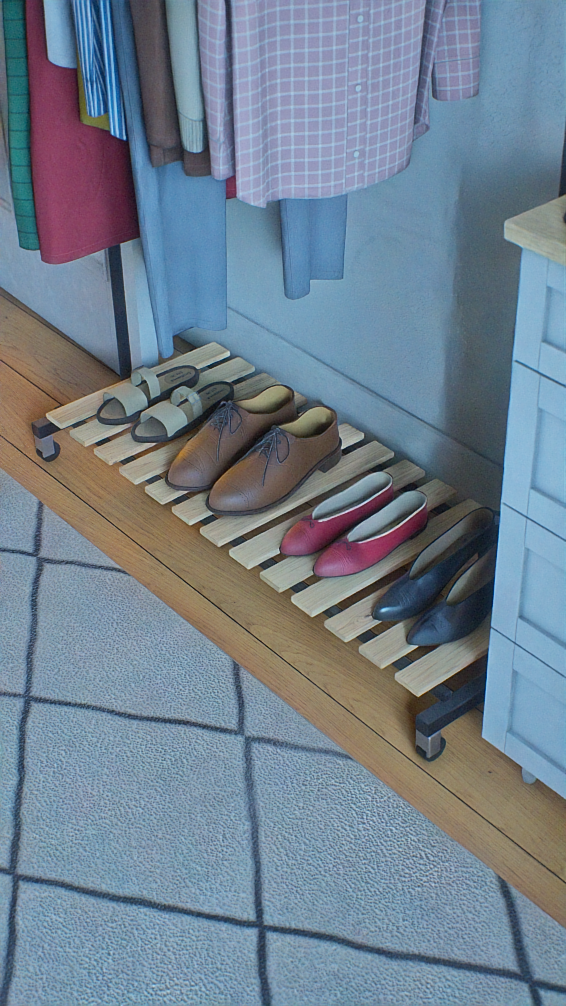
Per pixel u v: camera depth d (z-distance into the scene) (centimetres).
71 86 241.2
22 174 252.8
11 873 213.6
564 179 187.5
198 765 229.9
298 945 202.6
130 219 261.8
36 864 214.8
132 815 221.9
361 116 214.5
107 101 223.3
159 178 233.1
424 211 257.8
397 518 257.8
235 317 315.7
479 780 227.0
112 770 229.4
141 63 208.1
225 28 196.9
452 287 260.0
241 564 270.3
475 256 252.3
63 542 275.6
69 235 253.6
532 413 184.4
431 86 244.3
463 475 276.4
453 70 225.1
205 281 245.2
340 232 260.5
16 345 334.8
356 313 284.4
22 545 275.1
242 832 218.9
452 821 220.5
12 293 351.4
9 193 330.7
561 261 168.2
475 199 246.8
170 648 251.6
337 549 247.7
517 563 198.5
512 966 199.2
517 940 202.6
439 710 226.4
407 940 202.9
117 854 216.0
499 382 260.4
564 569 191.5
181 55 200.8
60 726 237.3
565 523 187.8
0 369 326.7
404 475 270.1
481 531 240.1
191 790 225.7
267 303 306.4
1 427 308.1
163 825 220.2
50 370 325.8
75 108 243.6
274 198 217.7
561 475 186.0
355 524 257.4
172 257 242.6
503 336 254.8
